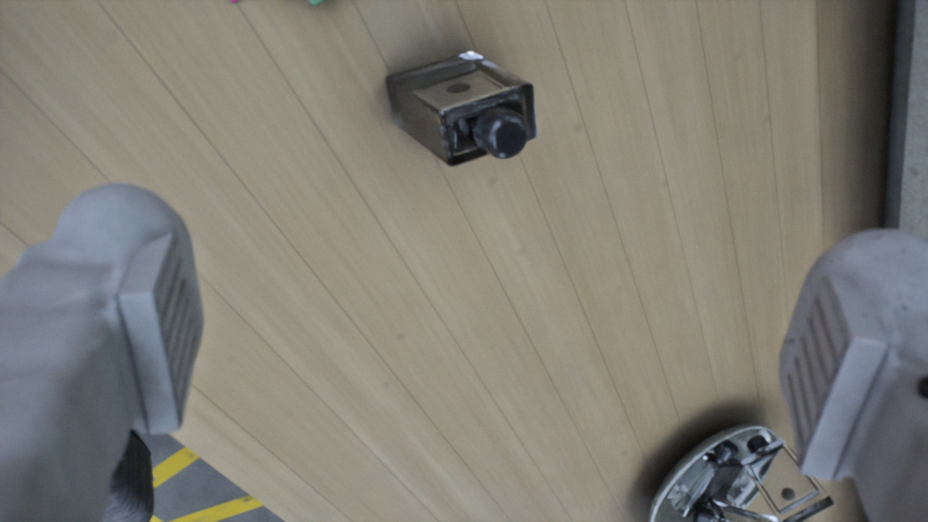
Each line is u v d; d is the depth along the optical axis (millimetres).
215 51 290
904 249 126
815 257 589
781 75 454
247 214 334
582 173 419
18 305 111
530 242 429
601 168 424
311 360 398
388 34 320
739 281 556
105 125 285
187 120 299
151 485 724
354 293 387
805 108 482
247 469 419
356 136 339
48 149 280
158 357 118
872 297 123
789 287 595
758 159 488
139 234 129
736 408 665
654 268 498
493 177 390
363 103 332
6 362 97
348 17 308
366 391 431
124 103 284
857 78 491
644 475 651
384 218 371
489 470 533
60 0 257
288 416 412
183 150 305
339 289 381
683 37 400
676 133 438
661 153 441
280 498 445
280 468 431
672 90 417
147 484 714
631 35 383
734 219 511
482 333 451
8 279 118
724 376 623
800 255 577
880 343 109
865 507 110
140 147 296
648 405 590
